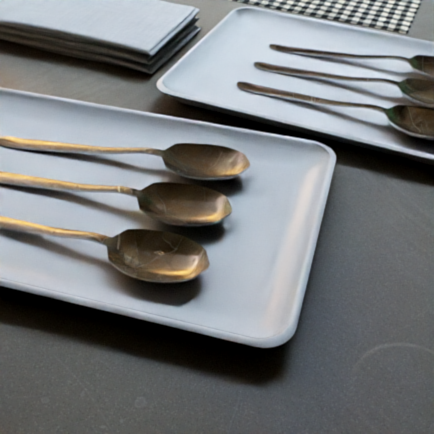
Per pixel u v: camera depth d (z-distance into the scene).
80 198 0.409
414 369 0.320
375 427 0.294
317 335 0.335
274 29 0.609
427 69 0.548
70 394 0.305
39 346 0.326
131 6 0.599
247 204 0.408
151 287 0.351
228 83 0.529
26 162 0.438
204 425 0.293
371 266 0.375
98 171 0.432
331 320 0.343
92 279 0.355
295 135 0.481
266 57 0.566
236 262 0.367
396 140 0.468
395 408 0.302
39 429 0.290
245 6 0.668
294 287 0.341
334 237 0.394
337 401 0.305
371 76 0.543
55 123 0.476
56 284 0.347
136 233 0.370
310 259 0.354
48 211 0.399
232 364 0.320
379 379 0.315
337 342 0.332
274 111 0.496
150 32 0.556
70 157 0.444
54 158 0.442
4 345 0.326
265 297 0.346
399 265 0.376
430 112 0.481
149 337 0.332
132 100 0.516
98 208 0.402
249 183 0.425
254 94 0.516
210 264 0.366
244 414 0.298
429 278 0.369
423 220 0.408
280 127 0.478
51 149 0.444
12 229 0.378
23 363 0.318
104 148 0.439
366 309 0.349
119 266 0.350
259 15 0.619
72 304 0.348
